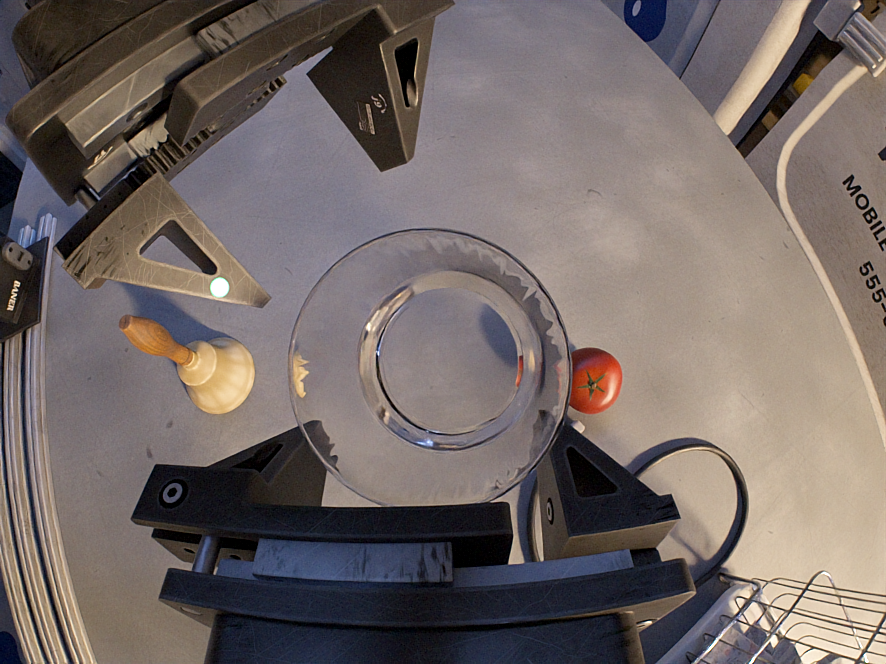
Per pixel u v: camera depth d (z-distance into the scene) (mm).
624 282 448
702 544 356
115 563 321
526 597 61
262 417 383
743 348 430
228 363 367
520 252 453
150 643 297
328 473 369
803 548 351
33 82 51
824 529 357
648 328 431
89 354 391
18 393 360
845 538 352
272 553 72
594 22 640
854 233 522
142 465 358
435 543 73
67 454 352
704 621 304
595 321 430
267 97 115
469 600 61
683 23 675
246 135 499
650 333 429
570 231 466
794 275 472
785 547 352
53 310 406
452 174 484
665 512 93
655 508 94
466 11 621
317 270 435
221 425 377
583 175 496
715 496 373
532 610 59
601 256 457
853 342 575
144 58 57
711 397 408
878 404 532
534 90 548
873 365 537
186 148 99
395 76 105
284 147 492
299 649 58
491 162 494
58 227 446
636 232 472
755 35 521
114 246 76
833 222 562
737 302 450
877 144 414
